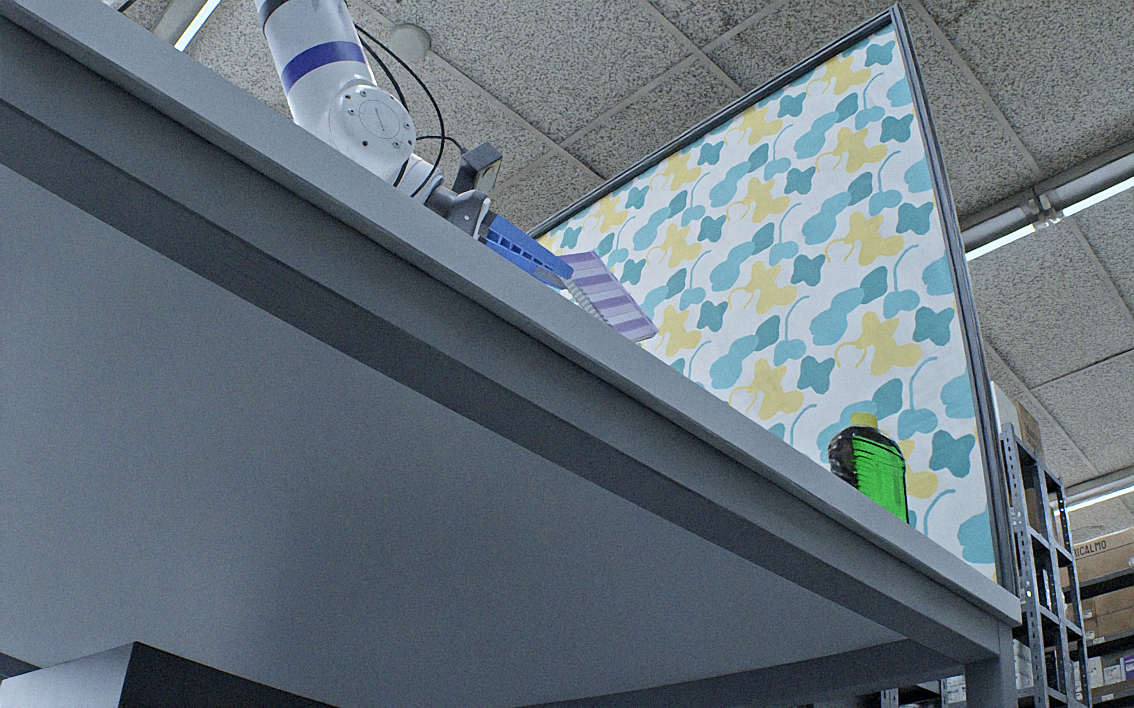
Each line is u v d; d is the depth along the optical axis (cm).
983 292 347.9
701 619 97.5
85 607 125.5
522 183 324.3
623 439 58.3
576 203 208.1
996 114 273.7
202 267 45.4
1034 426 372.4
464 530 82.1
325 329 49.1
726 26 260.8
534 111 295.6
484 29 269.3
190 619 121.0
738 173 171.7
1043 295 345.2
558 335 55.9
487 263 53.7
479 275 52.9
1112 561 448.5
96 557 103.4
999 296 348.8
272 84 293.1
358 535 85.8
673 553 82.3
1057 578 316.2
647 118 293.7
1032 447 359.8
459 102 294.8
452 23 268.3
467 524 80.8
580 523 78.4
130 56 40.9
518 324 55.0
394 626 110.3
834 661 105.2
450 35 272.2
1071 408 410.7
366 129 91.9
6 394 69.8
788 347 142.5
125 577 108.5
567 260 117.2
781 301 148.2
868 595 75.7
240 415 68.0
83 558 104.6
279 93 296.4
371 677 135.7
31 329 60.7
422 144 311.8
